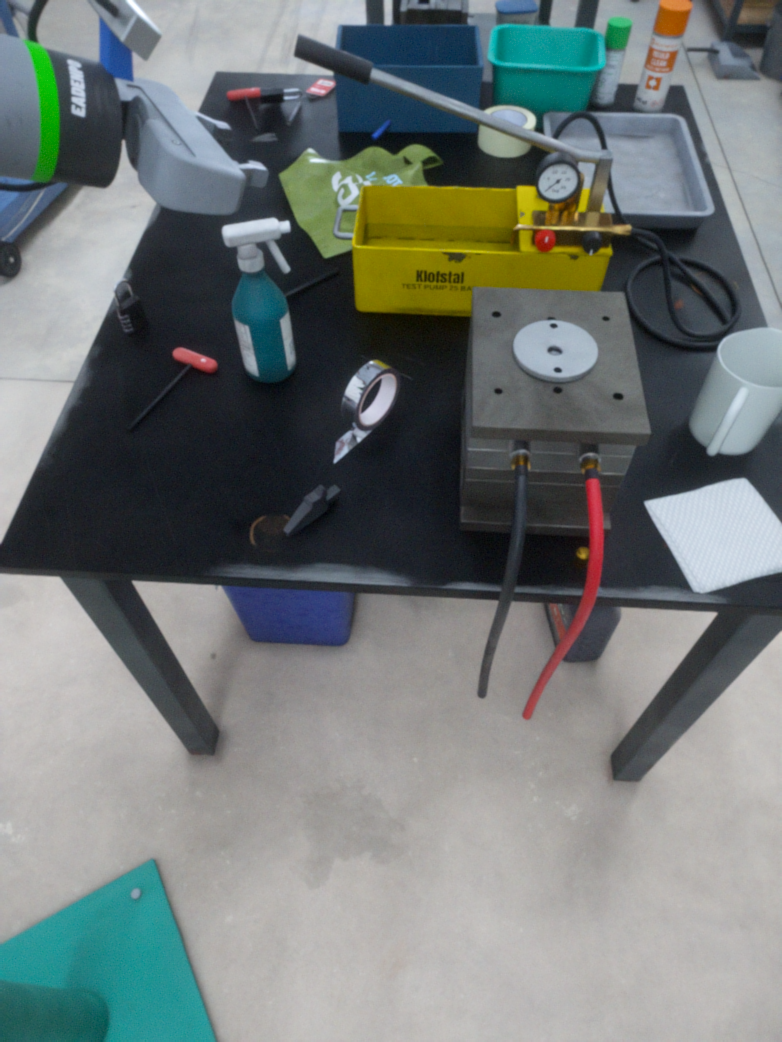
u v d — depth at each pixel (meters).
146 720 1.715
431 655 1.813
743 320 1.211
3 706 1.734
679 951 1.445
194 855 1.544
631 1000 1.397
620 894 1.503
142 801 1.608
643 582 0.916
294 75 1.725
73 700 1.743
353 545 0.948
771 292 2.653
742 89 3.566
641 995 1.402
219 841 1.560
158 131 0.621
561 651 0.960
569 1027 1.372
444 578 0.919
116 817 1.588
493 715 1.723
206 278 1.274
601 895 1.502
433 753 1.670
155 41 0.582
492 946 1.448
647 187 1.437
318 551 0.942
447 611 1.885
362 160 1.477
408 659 1.806
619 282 1.270
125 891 1.490
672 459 1.035
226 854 1.545
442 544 0.949
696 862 1.539
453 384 1.122
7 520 2.051
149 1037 1.350
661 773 1.646
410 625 1.861
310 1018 1.379
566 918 1.477
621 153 1.512
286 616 1.687
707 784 1.632
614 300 0.921
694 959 1.437
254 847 1.553
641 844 1.559
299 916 1.478
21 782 1.632
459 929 1.465
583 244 1.082
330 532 0.960
